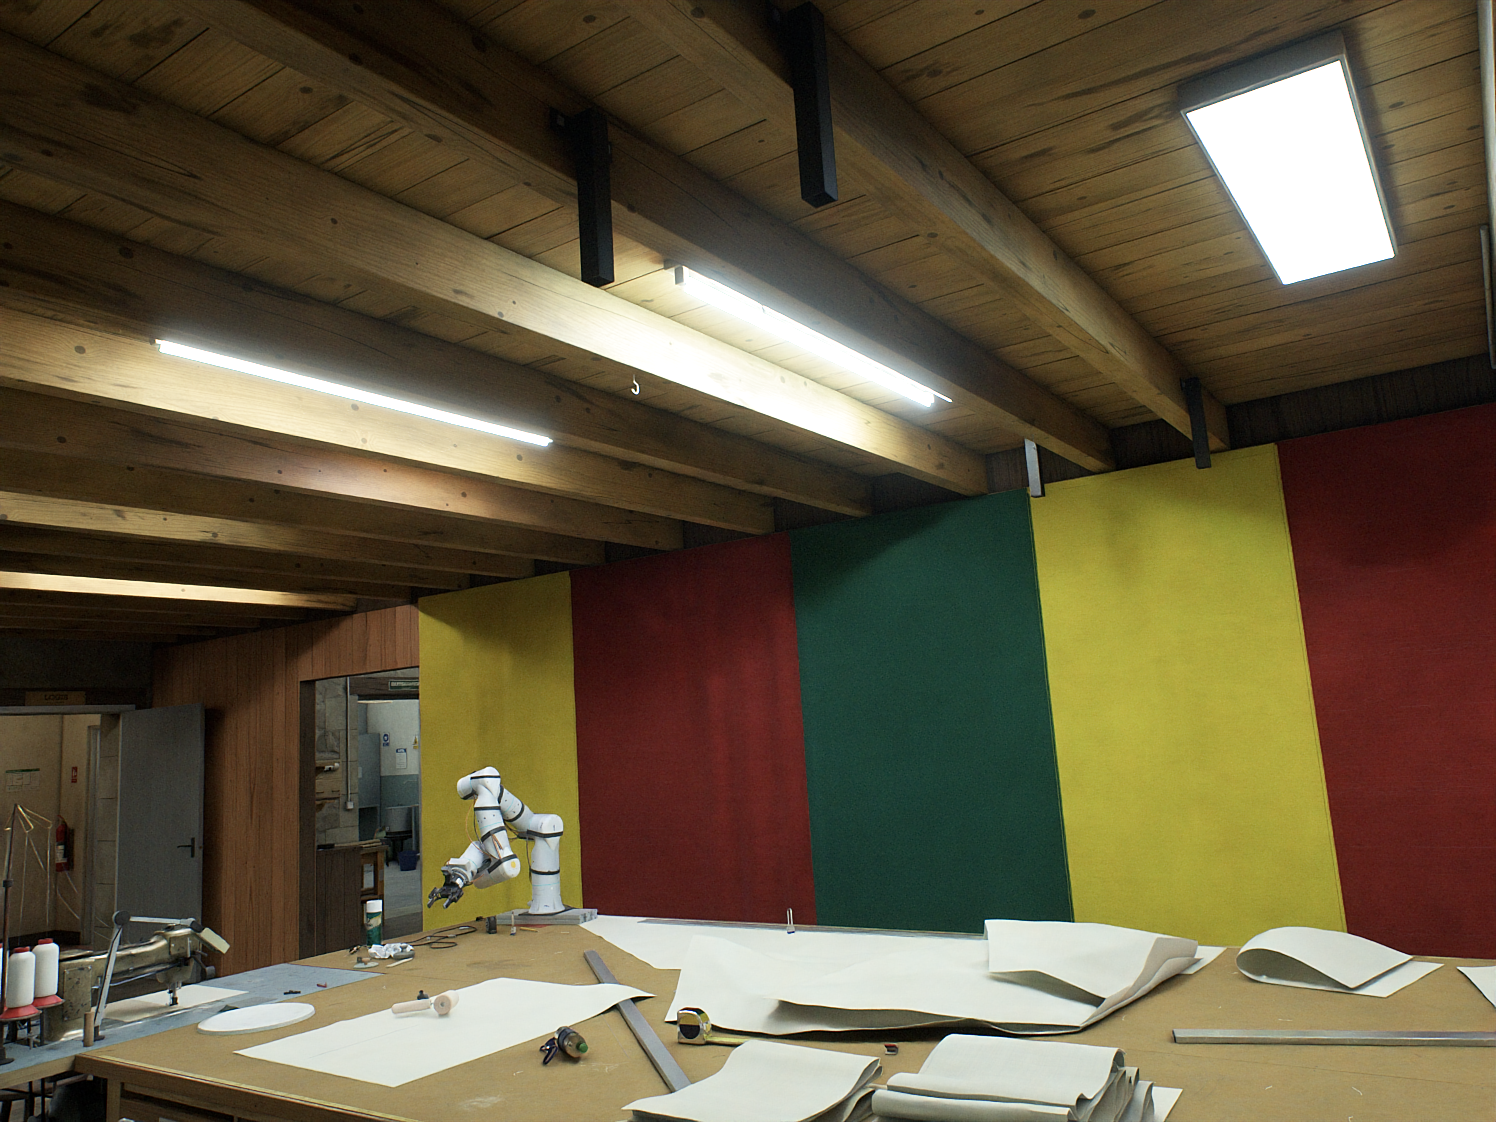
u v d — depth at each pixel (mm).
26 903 10822
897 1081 1990
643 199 2302
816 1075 2308
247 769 8598
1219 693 4628
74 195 2439
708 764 6054
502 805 4944
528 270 2885
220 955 8553
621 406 4110
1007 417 4010
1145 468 4890
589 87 2162
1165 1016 2835
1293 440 4564
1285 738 4473
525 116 2034
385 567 6829
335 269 2435
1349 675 4372
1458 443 4236
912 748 5392
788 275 2766
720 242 2525
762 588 5980
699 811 6079
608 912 6357
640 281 3091
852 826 5534
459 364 3473
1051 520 5105
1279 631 4524
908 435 4691
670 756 6206
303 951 8050
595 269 2071
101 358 3174
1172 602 4754
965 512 5354
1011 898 5045
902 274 3159
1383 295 3575
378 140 2299
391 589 7571
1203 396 4425
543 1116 2377
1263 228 2861
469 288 2701
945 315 3500
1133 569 4870
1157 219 2914
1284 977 3136
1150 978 3091
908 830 5360
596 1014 3214
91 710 9058
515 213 2654
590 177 2103
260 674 8623
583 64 2087
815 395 4068
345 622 8089
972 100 2293
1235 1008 2868
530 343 2958
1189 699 4679
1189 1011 2867
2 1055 3128
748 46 1758
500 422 3652
